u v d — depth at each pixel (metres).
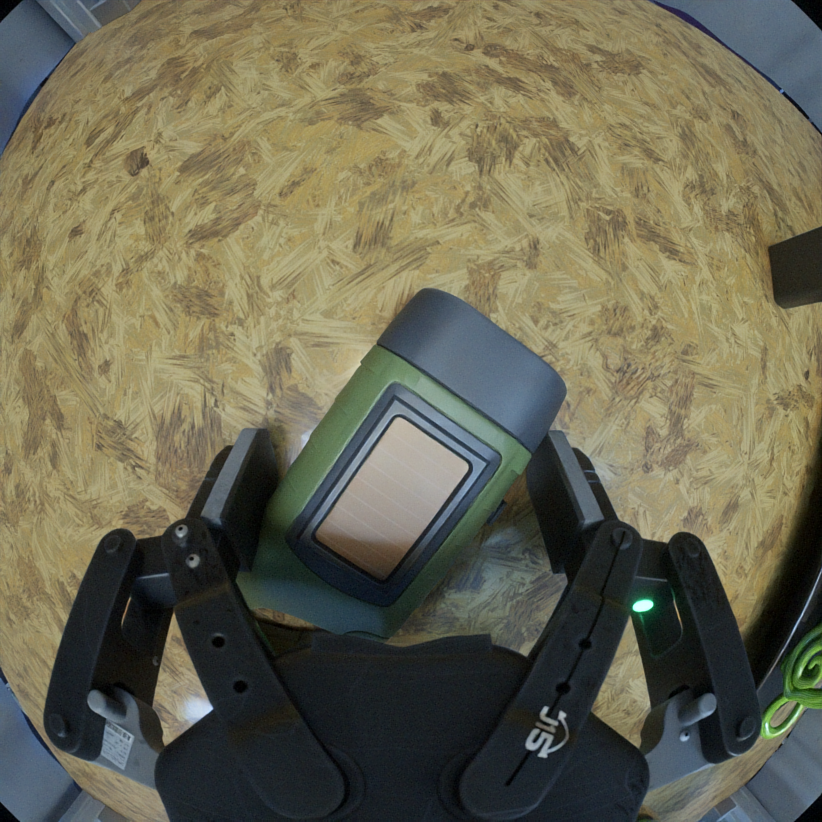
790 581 0.132
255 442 0.102
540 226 0.124
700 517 0.128
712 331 0.126
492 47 0.120
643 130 0.122
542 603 0.128
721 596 0.057
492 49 0.120
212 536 0.080
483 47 0.120
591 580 0.066
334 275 0.123
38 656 0.127
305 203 0.122
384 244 0.123
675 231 0.124
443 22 0.119
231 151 0.121
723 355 0.126
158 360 0.123
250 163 0.121
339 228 0.123
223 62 0.118
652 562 0.073
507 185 0.123
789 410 0.128
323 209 0.122
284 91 0.120
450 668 0.054
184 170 0.120
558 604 0.081
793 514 0.130
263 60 0.118
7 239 0.118
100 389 0.123
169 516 0.125
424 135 0.122
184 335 0.123
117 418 0.124
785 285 0.115
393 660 0.056
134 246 0.121
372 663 0.055
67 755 0.132
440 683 0.052
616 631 0.051
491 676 0.053
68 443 0.124
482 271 0.124
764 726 0.099
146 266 0.122
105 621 0.051
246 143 0.121
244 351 0.124
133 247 0.121
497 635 0.129
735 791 0.152
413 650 0.058
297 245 0.123
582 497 0.086
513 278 0.124
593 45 0.120
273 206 0.122
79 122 0.116
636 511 0.128
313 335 0.124
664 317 0.125
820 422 0.129
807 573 0.109
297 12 0.117
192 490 0.125
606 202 0.123
